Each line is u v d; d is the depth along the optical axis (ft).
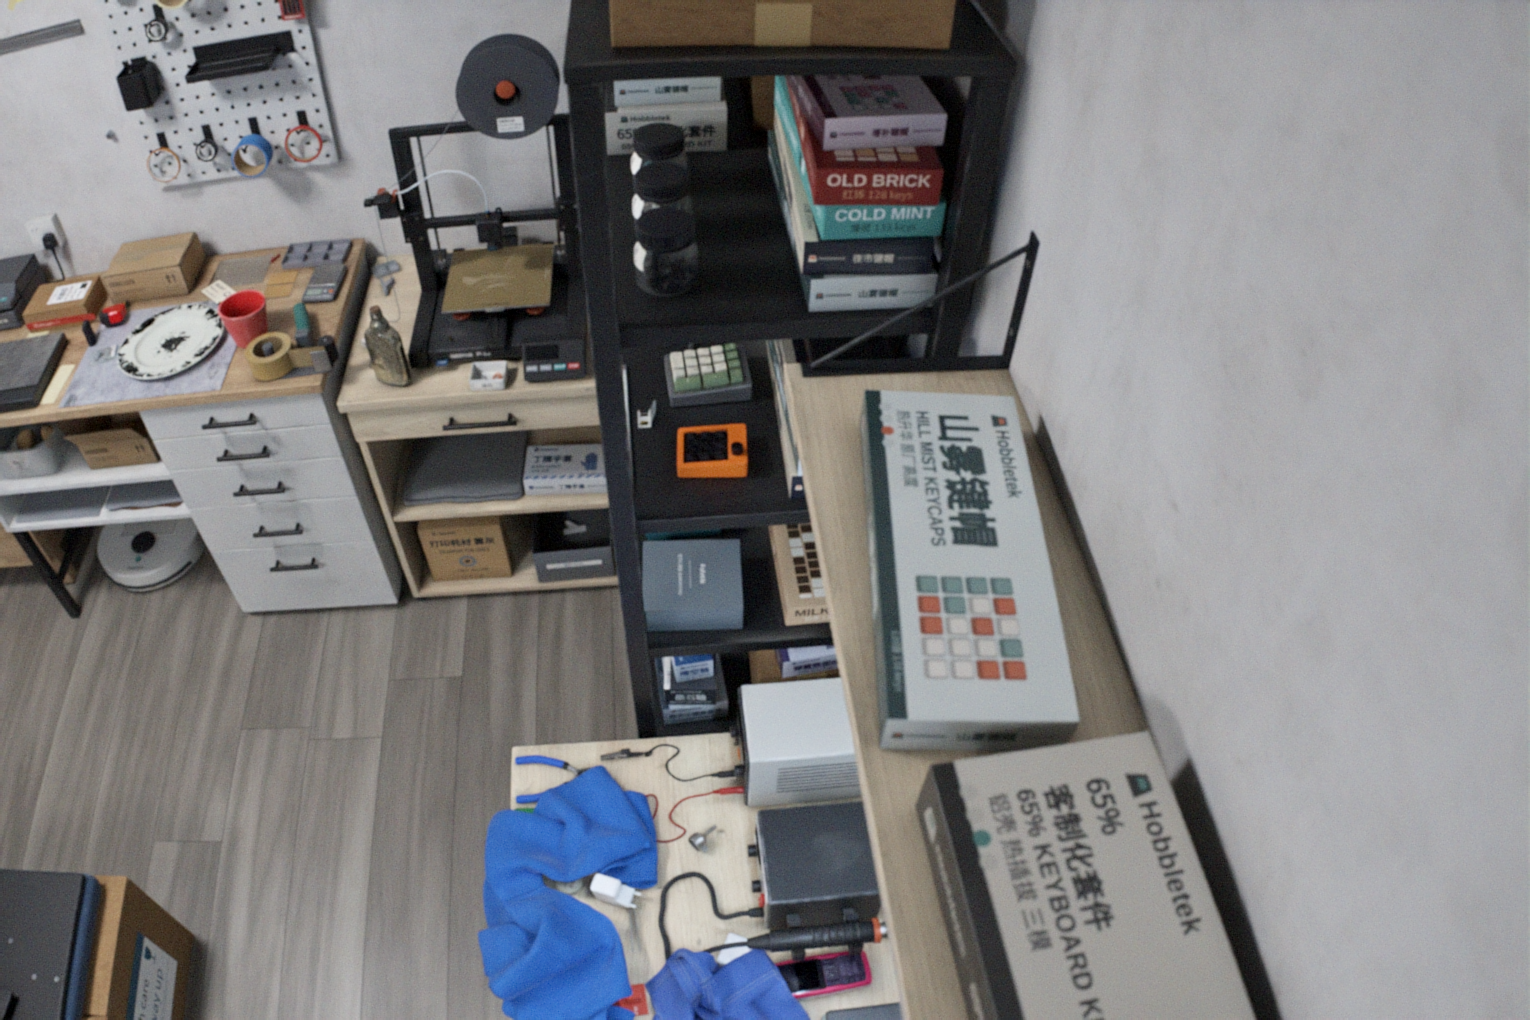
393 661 8.347
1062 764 2.137
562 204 6.939
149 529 8.841
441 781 7.650
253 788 7.498
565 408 7.182
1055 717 2.289
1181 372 2.168
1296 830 1.789
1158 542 2.339
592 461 8.123
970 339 3.675
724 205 4.007
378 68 6.844
